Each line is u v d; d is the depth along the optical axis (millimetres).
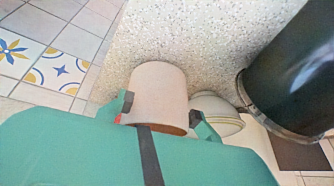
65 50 287
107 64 168
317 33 65
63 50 284
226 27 114
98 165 60
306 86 74
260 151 212
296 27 76
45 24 283
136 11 107
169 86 134
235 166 95
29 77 225
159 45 138
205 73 174
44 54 256
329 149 319
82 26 342
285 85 83
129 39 133
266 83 96
